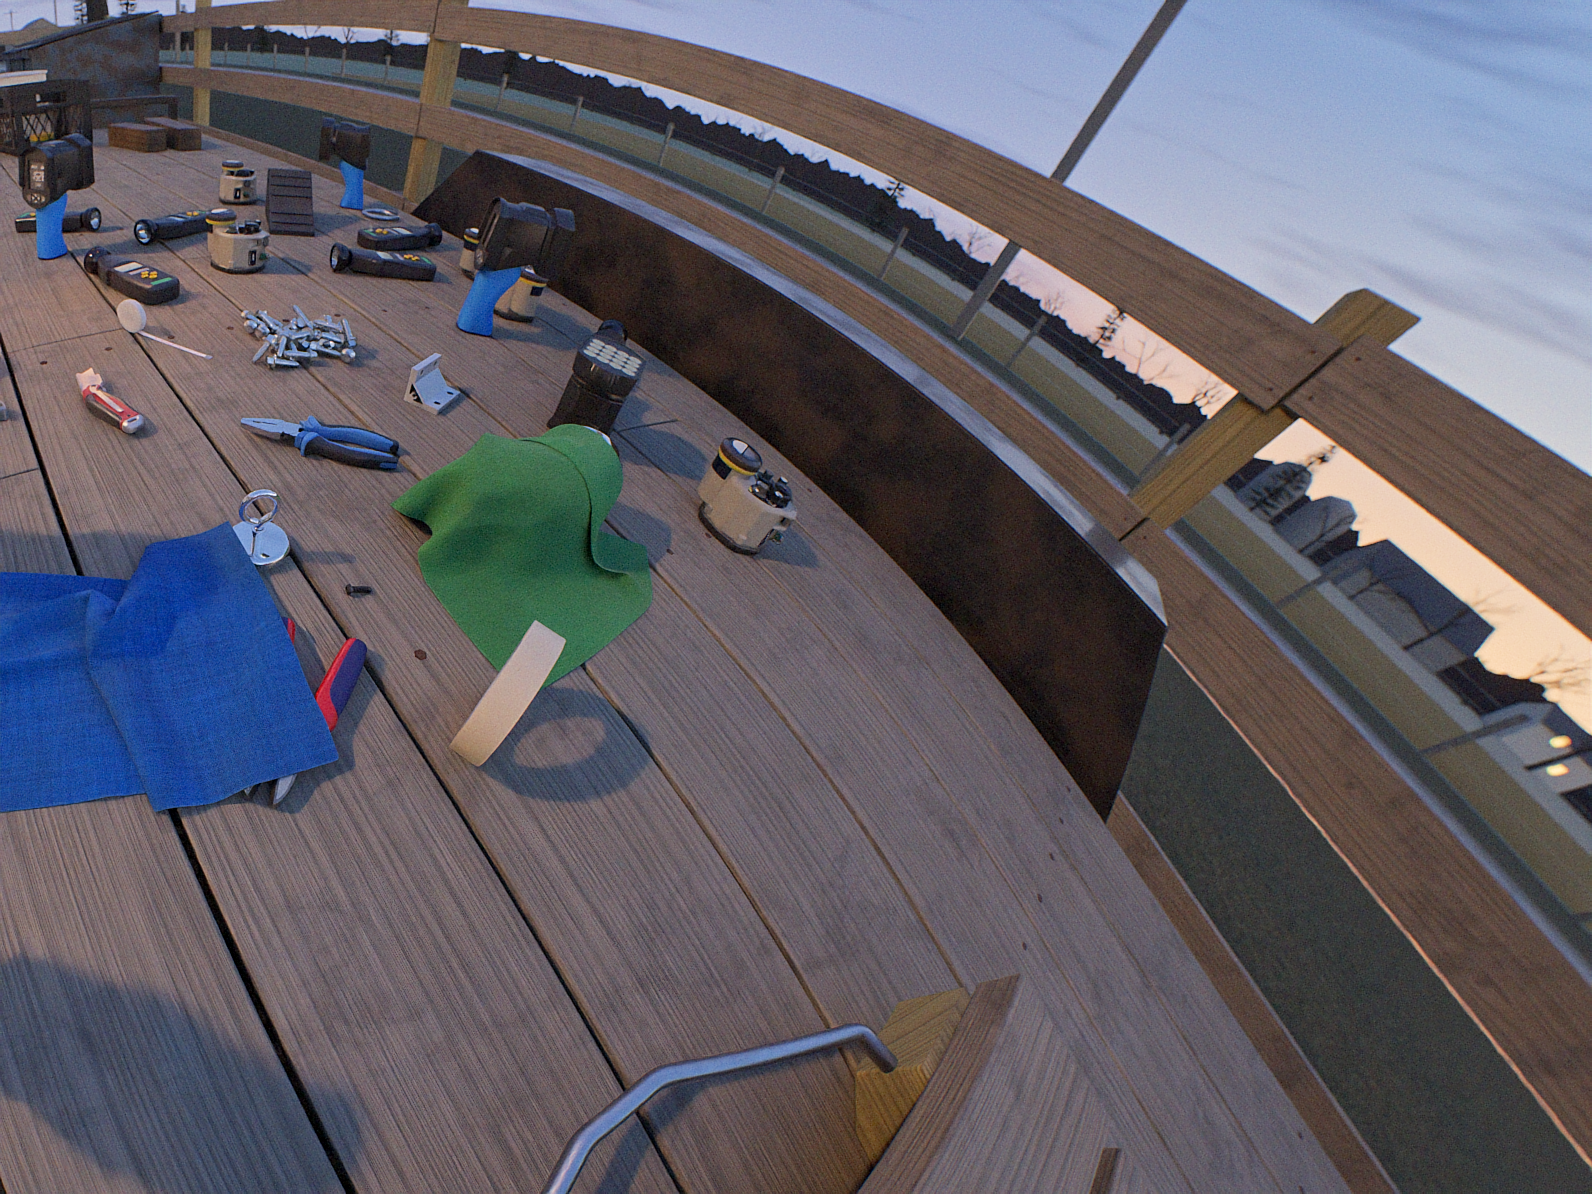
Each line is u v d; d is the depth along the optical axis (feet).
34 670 1.479
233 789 1.318
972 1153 0.437
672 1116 0.882
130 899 1.188
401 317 2.940
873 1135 0.718
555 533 1.687
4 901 1.165
